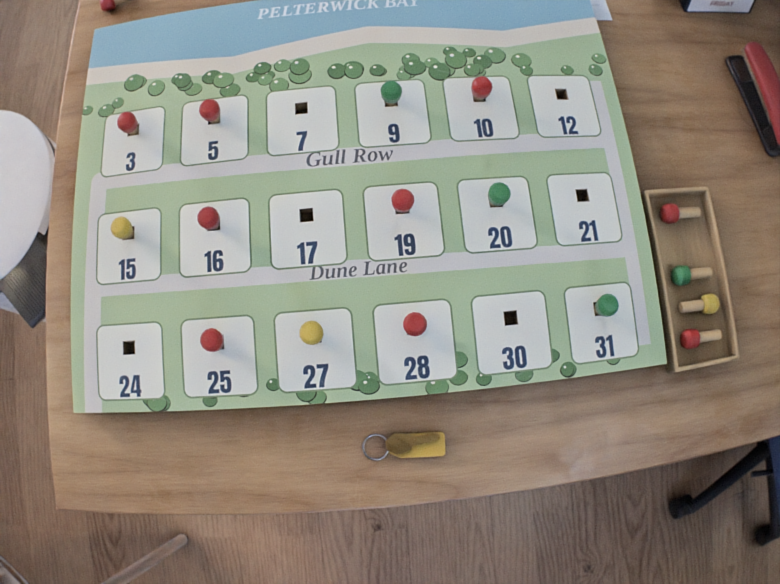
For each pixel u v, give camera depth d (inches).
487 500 50.40
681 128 26.33
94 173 24.55
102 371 22.80
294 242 23.94
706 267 24.15
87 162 24.67
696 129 26.34
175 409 22.54
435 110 25.15
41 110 58.18
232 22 26.10
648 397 23.71
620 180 24.59
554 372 22.93
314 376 22.87
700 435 23.33
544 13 26.32
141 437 23.28
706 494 46.99
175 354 22.99
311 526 49.86
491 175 24.56
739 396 23.67
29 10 61.27
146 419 23.44
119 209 24.21
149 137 24.89
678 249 24.82
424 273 23.71
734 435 23.30
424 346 23.13
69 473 22.86
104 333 23.12
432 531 49.82
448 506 50.30
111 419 23.41
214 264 23.74
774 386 23.74
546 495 50.45
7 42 60.32
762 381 23.80
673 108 26.55
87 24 27.46
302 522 49.93
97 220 24.11
